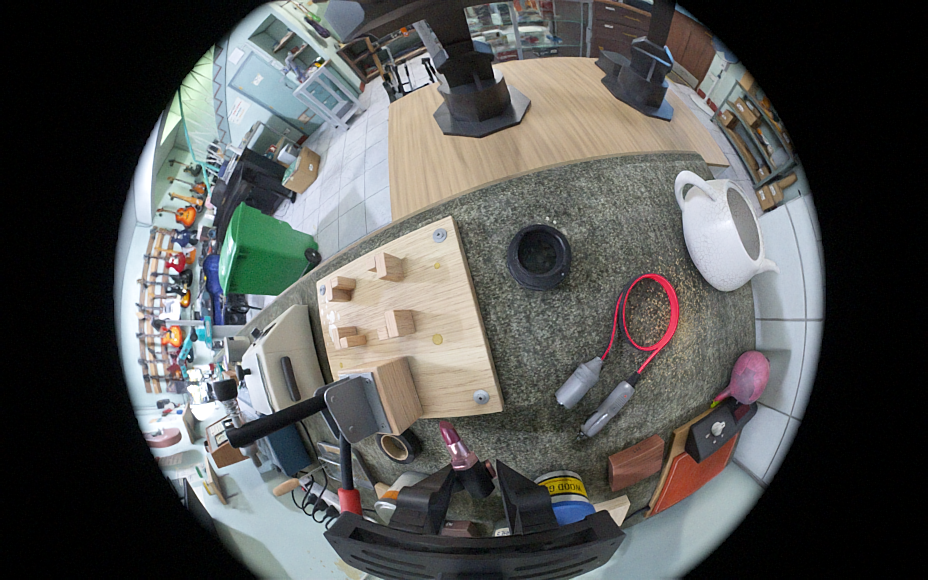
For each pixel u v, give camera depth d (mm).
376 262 184
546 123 285
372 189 1289
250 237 756
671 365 142
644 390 149
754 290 89
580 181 184
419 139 355
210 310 1307
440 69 209
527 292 193
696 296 137
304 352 235
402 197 348
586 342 174
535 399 182
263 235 876
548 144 283
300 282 294
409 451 194
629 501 122
